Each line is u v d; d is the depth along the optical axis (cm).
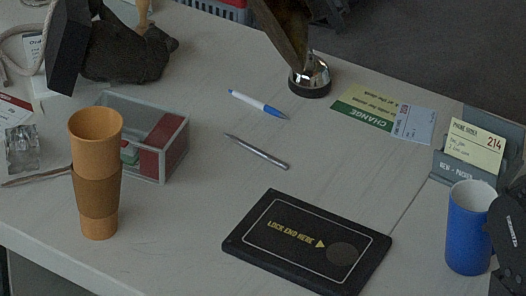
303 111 216.1
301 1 168.4
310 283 176.3
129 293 176.9
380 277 179.8
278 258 180.3
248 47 233.9
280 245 182.8
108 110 183.6
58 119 212.0
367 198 195.6
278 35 169.8
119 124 182.4
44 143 205.8
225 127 211.3
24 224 187.6
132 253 182.8
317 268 178.7
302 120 213.7
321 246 182.8
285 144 207.5
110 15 220.6
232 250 182.3
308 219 188.2
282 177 199.7
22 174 198.4
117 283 177.7
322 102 218.7
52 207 191.4
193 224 189.0
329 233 185.5
